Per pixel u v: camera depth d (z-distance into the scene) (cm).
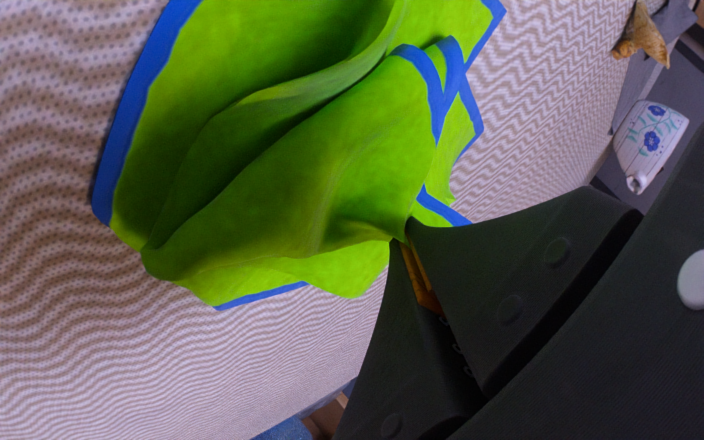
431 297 9.0
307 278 15.4
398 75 9.9
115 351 13.2
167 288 12.9
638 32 24.7
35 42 5.1
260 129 10.2
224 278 14.0
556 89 24.4
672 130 54.5
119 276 10.8
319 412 77.4
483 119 19.8
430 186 16.3
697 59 127.6
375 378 7.4
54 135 6.6
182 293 13.7
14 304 8.3
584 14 19.0
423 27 11.7
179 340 15.8
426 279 8.8
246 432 38.4
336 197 12.0
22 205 7.0
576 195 5.4
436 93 11.1
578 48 22.0
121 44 6.5
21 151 6.2
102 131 7.5
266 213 9.4
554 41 18.9
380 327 9.0
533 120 25.4
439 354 6.7
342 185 11.8
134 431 19.8
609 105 43.0
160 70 7.4
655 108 58.4
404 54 10.2
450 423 5.1
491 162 25.4
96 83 6.6
